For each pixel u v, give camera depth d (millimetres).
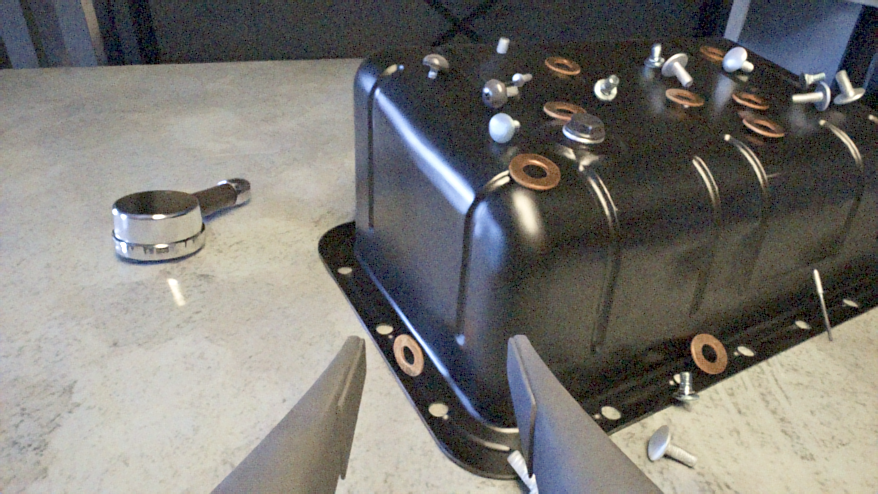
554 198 218
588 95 300
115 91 650
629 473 83
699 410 268
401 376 276
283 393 266
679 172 250
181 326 304
